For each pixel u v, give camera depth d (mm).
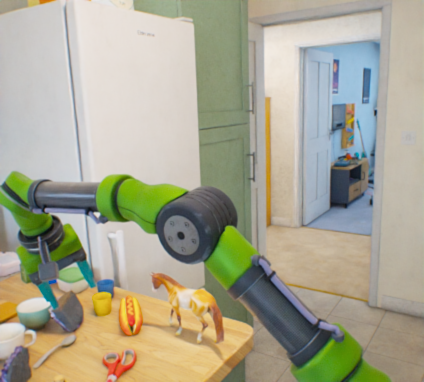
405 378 2326
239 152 2299
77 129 1375
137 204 506
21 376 887
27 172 1548
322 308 3134
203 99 1980
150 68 1539
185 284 1839
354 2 2788
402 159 2833
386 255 3016
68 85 1339
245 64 2253
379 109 2838
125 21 1419
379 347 2621
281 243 4582
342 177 5808
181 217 465
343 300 3245
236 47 2179
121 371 931
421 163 2776
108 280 1328
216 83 2057
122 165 1466
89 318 1187
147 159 1568
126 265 1526
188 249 475
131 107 1477
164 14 1822
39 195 601
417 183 2813
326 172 5692
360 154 7709
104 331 1116
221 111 2116
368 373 451
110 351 1024
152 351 1017
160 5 1824
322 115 5371
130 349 1007
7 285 1432
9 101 1522
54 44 1336
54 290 1378
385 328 2832
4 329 1040
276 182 5142
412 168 2811
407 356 2520
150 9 1856
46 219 672
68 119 1371
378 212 2973
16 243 1682
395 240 2962
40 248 639
